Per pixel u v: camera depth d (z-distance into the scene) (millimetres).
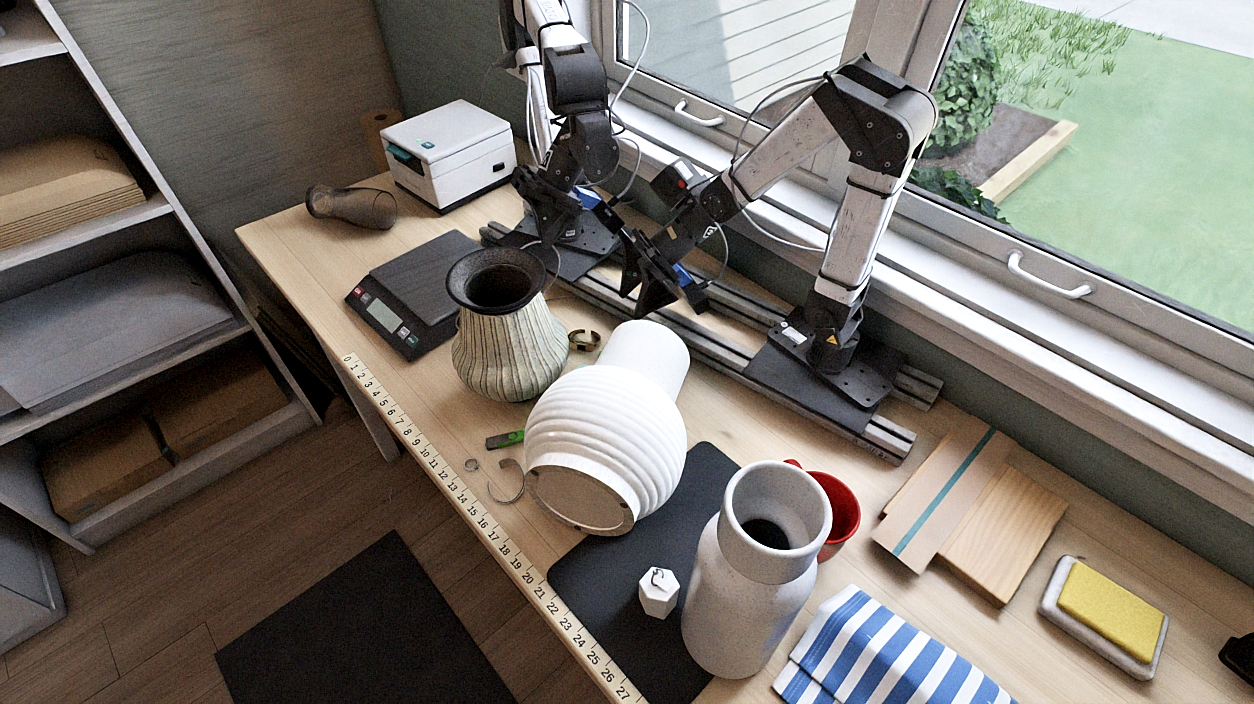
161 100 1514
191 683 1434
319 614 1542
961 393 914
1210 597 730
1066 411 790
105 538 1664
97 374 1412
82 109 1406
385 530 1707
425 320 972
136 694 1417
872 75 652
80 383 1397
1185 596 730
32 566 1544
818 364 895
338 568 1625
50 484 1610
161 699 1410
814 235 941
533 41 873
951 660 627
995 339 788
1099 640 672
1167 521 778
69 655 1472
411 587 1592
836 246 761
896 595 726
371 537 1692
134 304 1478
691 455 856
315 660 1467
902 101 630
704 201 834
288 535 1693
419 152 1172
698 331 978
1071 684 661
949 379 917
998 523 769
